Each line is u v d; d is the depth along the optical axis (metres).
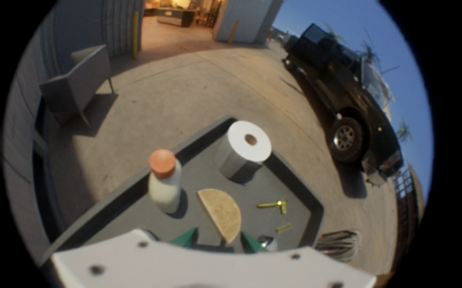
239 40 4.511
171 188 0.163
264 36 5.705
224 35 3.733
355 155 1.476
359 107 1.390
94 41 1.197
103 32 1.208
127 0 1.004
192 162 0.358
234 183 0.359
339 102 1.904
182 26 4.380
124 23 1.429
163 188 0.158
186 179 0.329
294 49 2.441
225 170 0.341
